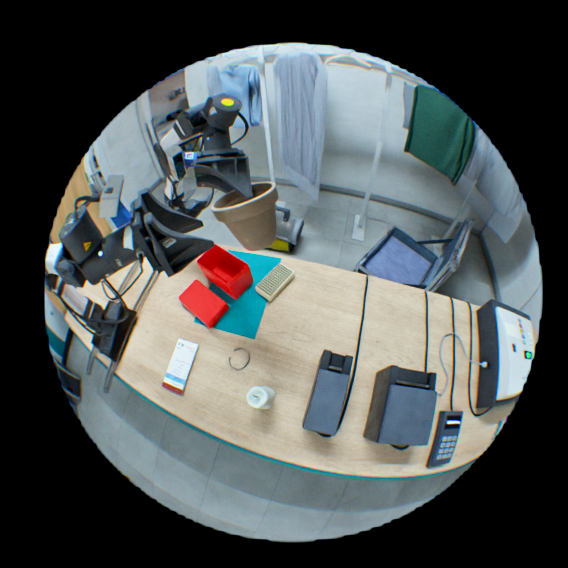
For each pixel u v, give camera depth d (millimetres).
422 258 1833
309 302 636
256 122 1521
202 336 589
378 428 366
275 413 480
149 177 2605
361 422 458
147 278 707
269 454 426
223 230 2122
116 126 1358
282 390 510
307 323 603
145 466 956
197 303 610
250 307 633
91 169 2618
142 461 978
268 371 537
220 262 721
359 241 1982
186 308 637
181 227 318
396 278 1723
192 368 540
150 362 545
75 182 440
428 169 1724
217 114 273
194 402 491
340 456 416
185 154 316
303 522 803
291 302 638
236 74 1054
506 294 1413
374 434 372
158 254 237
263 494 953
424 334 567
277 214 1699
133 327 604
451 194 1831
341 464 405
